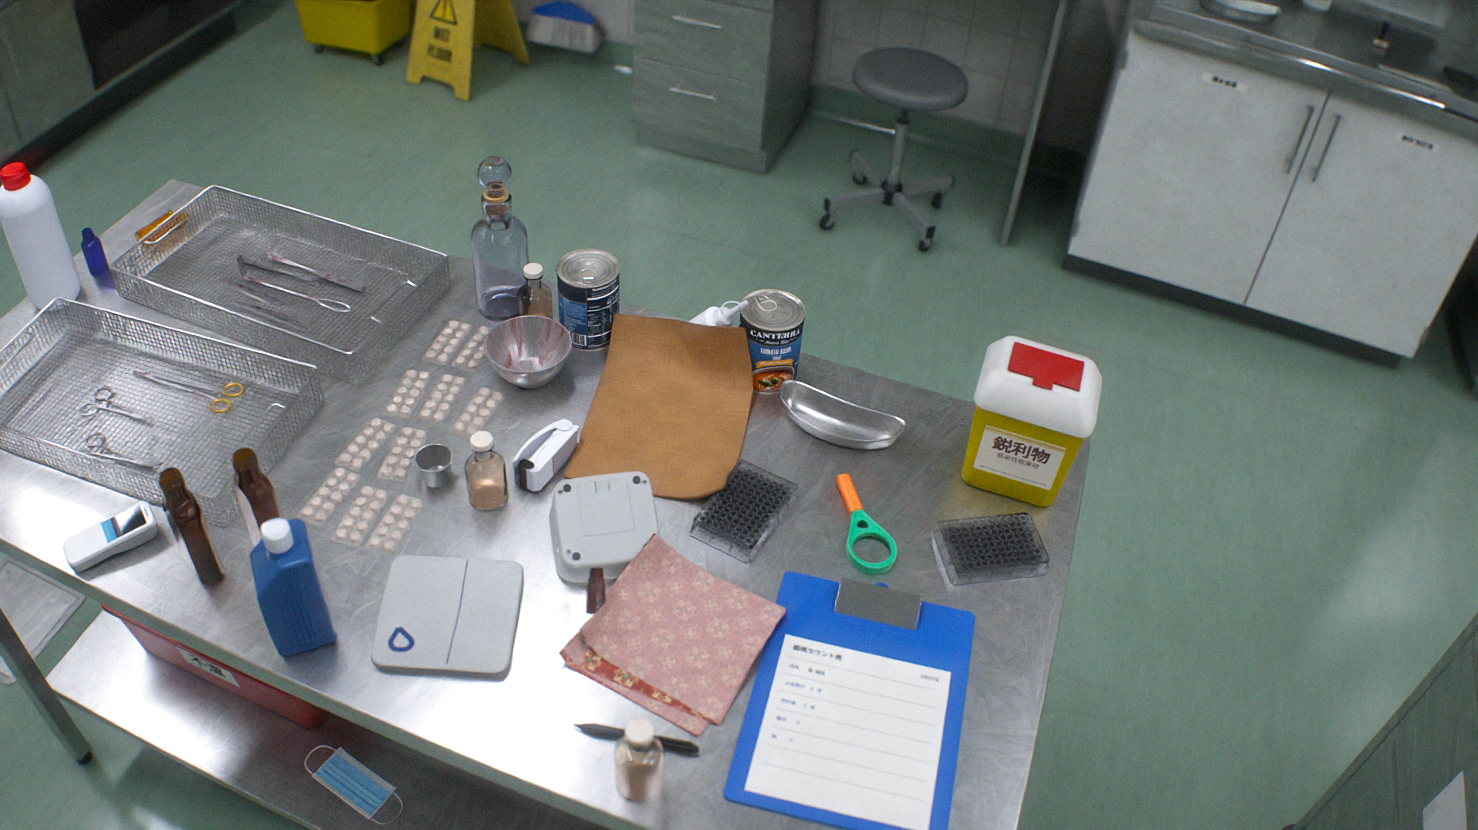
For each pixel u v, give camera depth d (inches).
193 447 54.41
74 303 58.76
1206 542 100.30
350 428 56.47
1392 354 120.97
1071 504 56.27
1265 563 98.83
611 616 48.45
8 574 86.85
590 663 47.32
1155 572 97.30
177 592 48.07
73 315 59.69
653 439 57.33
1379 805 58.53
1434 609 95.75
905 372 114.51
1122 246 122.23
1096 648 90.88
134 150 136.77
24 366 57.94
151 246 64.34
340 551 50.69
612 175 137.61
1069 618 93.02
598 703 46.09
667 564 50.82
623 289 121.08
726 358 59.67
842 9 141.55
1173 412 113.22
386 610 47.95
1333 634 93.12
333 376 59.07
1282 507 104.26
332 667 46.13
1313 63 98.40
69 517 50.53
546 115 147.63
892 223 134.29
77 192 129.16
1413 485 107.88
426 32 148.18
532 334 61.08
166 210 69.63
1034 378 51.60
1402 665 90.87
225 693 71.90
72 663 72.03
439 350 61.28
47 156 134.33
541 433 55.22
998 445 53.95
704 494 54.12
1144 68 108.41
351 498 53.07
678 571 50.96
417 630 47.32
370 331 61.87
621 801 42.91
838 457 57.54
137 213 69.24
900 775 44.43
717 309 59.35
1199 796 81.00
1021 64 137.90
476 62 158.06
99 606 85.82
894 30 140.99
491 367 60.58
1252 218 114.25
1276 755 83.86
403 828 66.36
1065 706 86.57
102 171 132.85
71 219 124.89
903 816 43.09
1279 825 79.25
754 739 45.27
